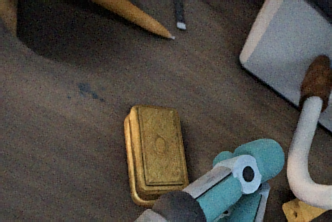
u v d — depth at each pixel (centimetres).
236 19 33.3
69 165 20.6
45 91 20.8
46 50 21.5
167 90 26.1
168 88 26.2
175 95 26.4
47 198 19.4
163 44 27.1
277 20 23.7
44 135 20.2
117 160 22.4
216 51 30.4
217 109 28.5
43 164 19.7
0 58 19.8
